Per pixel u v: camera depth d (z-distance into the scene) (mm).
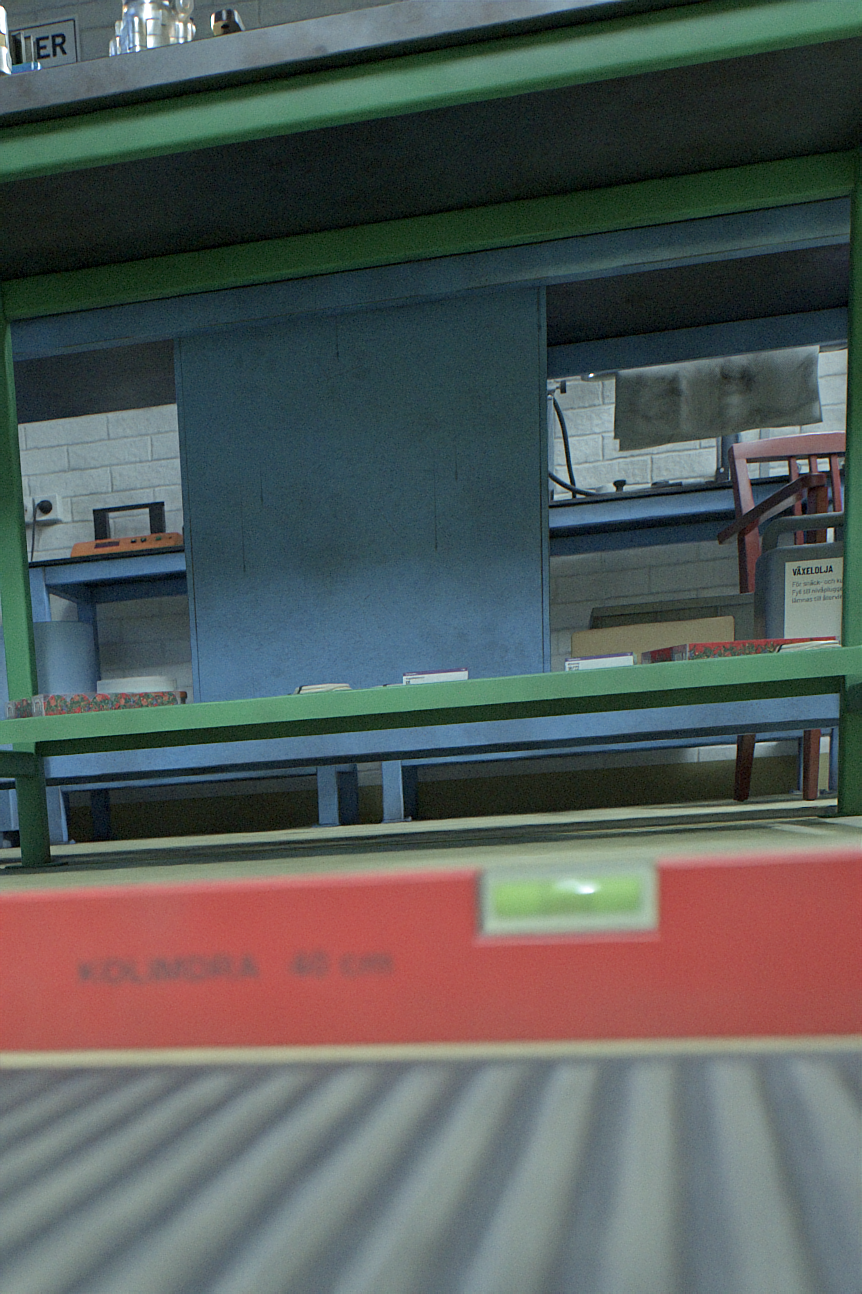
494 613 2612
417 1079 375
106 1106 368
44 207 2197
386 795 4532
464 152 2110
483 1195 263
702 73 1922
